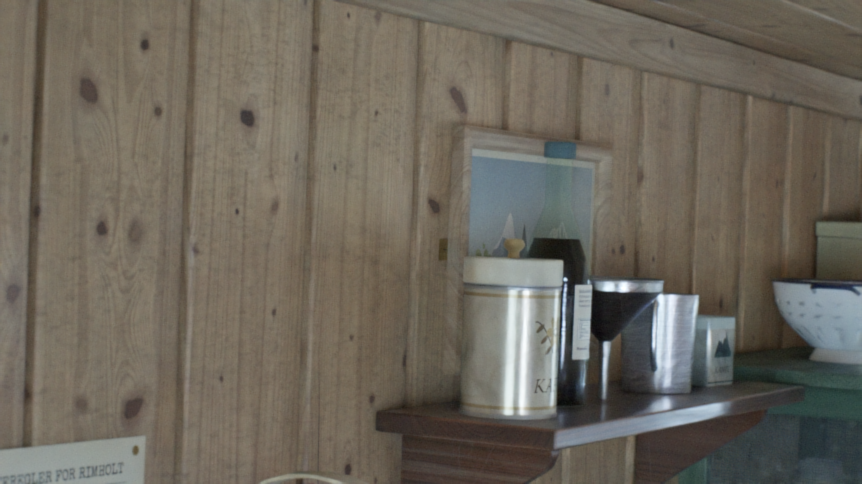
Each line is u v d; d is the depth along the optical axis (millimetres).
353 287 1661
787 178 2658
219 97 1478
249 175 1518
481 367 1671
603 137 2104
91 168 1348
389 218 1710
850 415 2174
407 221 1745
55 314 1320
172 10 1423
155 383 1423
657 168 2240
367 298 1682
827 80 2730
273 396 1560
